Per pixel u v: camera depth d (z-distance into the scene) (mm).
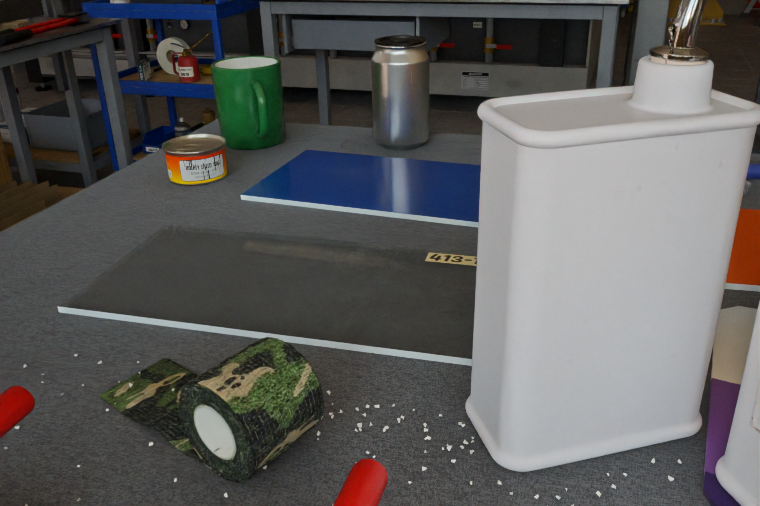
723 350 448
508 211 316
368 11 2301
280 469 369
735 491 334
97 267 585
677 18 314
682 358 358
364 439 388
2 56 1998
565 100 341
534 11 2145
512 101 339
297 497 351
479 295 366
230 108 835
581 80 3893
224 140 772
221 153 758
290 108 4450
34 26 2167
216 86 837
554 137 287
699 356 360
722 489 343
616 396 358
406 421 401
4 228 2289
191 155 736
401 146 831
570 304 326
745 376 321
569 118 313
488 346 362
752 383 316
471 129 3935
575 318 330
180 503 350
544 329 328
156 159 835
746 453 326
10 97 2612
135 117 4356
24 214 2362
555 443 360
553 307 324
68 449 387
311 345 473
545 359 336
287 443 359
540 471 363
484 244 350
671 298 340
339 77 4320
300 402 359
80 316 515
